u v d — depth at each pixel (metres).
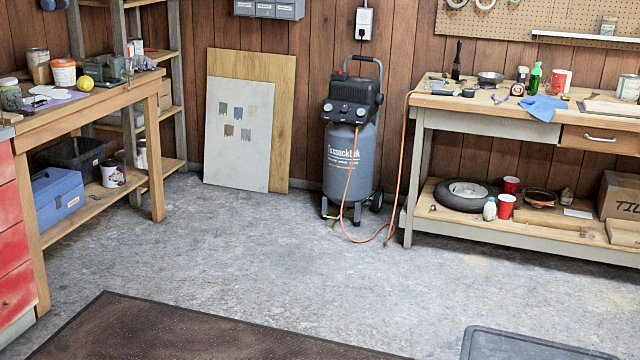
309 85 3.850
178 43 3.962
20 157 2.466
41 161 3.192
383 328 2.745
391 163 3.877
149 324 2.703
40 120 2.454
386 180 3.932
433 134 3.721
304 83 3.855
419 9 3.471
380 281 3.105
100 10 3.714
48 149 3.297
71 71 2.870
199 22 3.919
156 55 3.830
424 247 3.449
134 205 3.797
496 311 2.897
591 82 3.338
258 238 3.478
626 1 3.118
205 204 3.865
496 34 3.370
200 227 3.576
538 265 3.309
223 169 4.109
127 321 2.717
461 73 3.533
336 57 3.727
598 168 3.498
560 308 2.939
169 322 2.721
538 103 2.922
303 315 2.814
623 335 2.760
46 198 2.838
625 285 3.152
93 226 3.541
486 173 3.711
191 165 4.355
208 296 2.928
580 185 3.565
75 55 3.514
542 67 3.386
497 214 3.341
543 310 2.919
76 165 3.214
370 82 3.417
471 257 3.363
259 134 3.976
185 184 4.143
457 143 3.697
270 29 3.790
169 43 4.042
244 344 2.599
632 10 3.125
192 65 4.050
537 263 3.328
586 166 3.514
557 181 3.597
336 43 3.694
